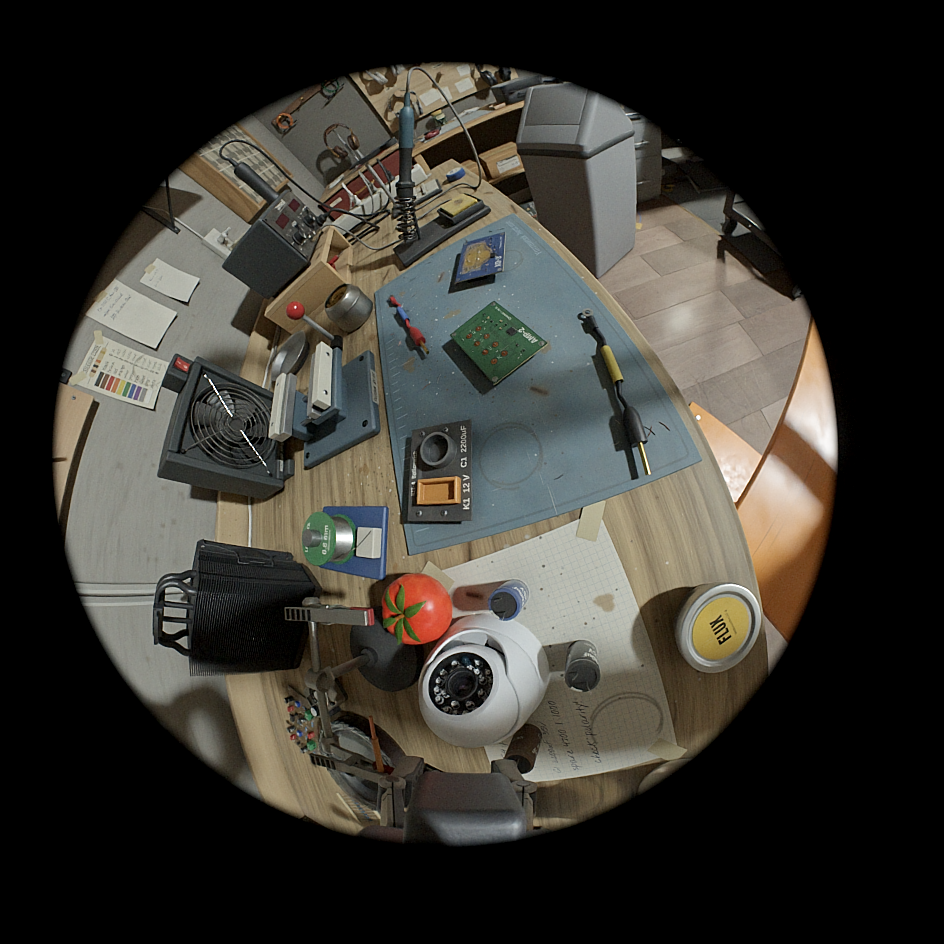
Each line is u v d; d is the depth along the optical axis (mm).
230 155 420
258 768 189
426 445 226
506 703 112
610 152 532
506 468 209
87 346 188
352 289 332
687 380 779
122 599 157
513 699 116
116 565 188
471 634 163
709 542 129
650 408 168
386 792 58
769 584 131
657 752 92
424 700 121
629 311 946
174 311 337
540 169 709
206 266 419
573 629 155
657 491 155
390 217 478
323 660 241
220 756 171
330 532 230
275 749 229
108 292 212
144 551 231
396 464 261
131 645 163
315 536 228
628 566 152
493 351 230
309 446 321
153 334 299
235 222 511
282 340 518
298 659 240
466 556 207
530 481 197
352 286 335
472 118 757
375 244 455
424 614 166
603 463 175
